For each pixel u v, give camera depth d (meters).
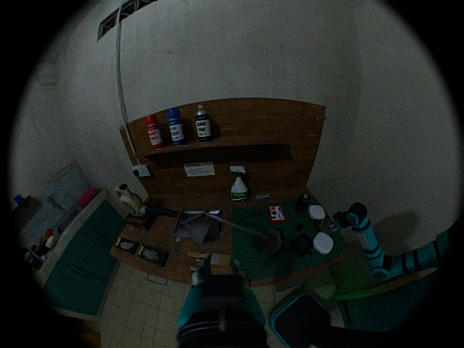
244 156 0.654
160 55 0.306
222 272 0.350
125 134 0.513
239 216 0.614
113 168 0.668
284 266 0.345
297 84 0.434
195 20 0.210
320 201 0.974
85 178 0.693
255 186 0.787
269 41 0.305
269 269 0.345
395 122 0.196
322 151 0.659
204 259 0.141
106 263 0.498
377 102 0.277
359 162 0.547
